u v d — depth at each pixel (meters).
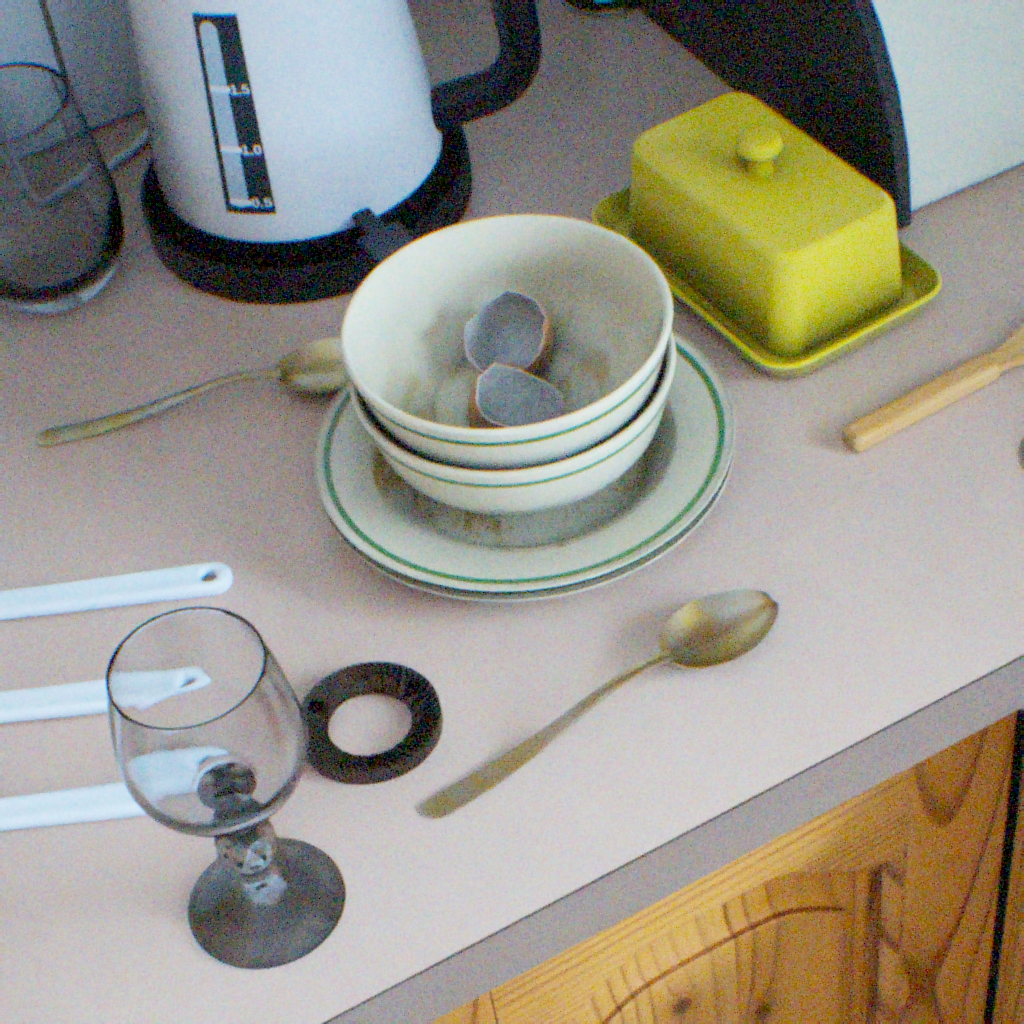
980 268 1.124
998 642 0.975
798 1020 1.141
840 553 1.015
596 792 0.947
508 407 1.013
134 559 1.057
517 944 0.925
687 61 1.255
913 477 1.039
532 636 1.003
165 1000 0.905
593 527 1.017
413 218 1.167
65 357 1.152
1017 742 1.375
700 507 1.004
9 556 1.067
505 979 0.938
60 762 0.986
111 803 0.959
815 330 1.083
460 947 0.906
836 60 1.115
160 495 1.082
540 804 0.946
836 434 1.061
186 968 0.913
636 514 1.009
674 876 0.950
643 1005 1.049
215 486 1.081
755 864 1.013
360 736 0.978
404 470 0.989
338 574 1.038
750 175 1.086
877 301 1.095
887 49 1.088
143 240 1.204
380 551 1.007
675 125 1.116
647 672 0.983
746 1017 1.110
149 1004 0.905
